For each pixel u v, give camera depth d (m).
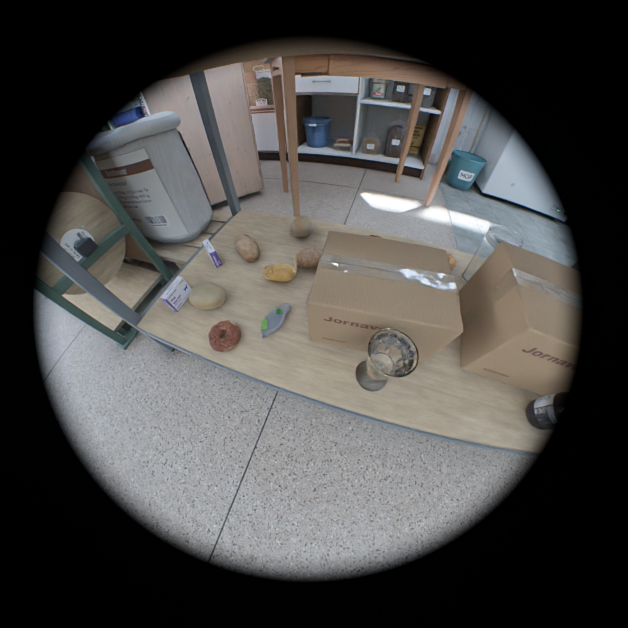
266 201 1.262
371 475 0.457
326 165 1.638
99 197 0.531
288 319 0.507
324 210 1.171
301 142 1.715
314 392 0.404
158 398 0.576
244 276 0.597
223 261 0.640
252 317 0.513
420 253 0.406
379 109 1.514
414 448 0.487
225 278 0.595
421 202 1.242
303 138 1.726
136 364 0.642
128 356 0.659
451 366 0.421
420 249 0.413
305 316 0.510
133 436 0.505
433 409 0.372
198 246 0.805
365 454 0.488
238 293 0.560
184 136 0.834
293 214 1.153
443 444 0.485
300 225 0.645
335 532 0.384
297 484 0.452
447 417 0.360
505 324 0.310
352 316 0.342
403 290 0.349
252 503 0.425
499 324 0.327
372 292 0.348
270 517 0.406
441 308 0.326
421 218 1.122
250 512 0.412
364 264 0.388
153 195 0.600
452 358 0.432
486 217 1.157
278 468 0.475
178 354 0.666
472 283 0.476
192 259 0.676
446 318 0.315
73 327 0.737
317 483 0.452
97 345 0.685
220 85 0.741
